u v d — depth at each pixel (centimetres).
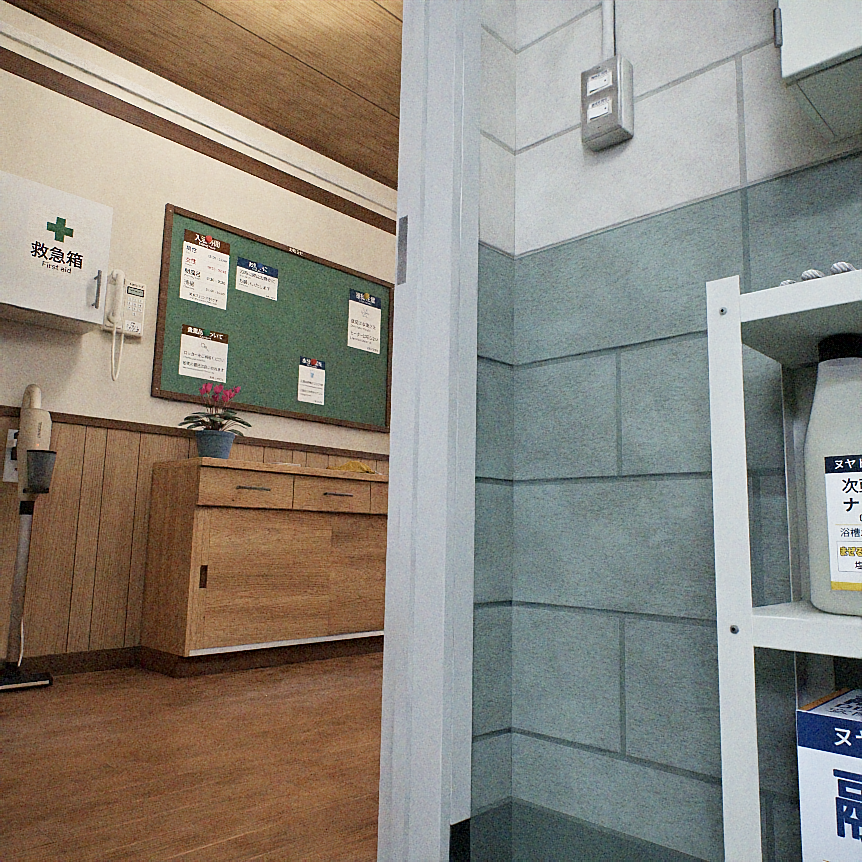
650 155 111.5
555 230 122.7
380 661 293.8
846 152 92.2
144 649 269.8
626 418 109.2
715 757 94.3
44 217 243.5
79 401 265.0
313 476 291.2
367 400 364.2
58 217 246.8
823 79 80.3
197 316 300.6
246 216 323.2
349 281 362.1
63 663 253.2
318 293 347.4
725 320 74.4
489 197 124.5
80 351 266.7
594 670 108.0
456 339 114.3
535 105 129.1
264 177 331.0
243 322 316.2
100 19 271.0
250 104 322.8
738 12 104.2
